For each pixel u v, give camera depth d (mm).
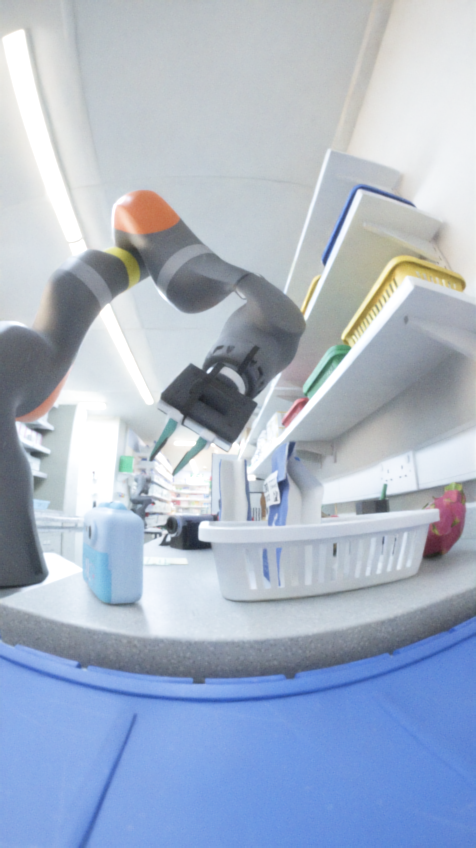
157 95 571
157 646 146
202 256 461
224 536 230
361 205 425
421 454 525
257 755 54
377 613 168
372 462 734
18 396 388
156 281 498
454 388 473
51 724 53
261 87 555
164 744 59
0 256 1189
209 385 357
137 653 143
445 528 289
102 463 3774
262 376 400
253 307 405
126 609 192
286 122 698
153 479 4612
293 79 508
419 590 197
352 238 509
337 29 259
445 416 501
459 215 367
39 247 1212
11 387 365
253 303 404
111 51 342
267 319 397
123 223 469
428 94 264
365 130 588
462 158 290
